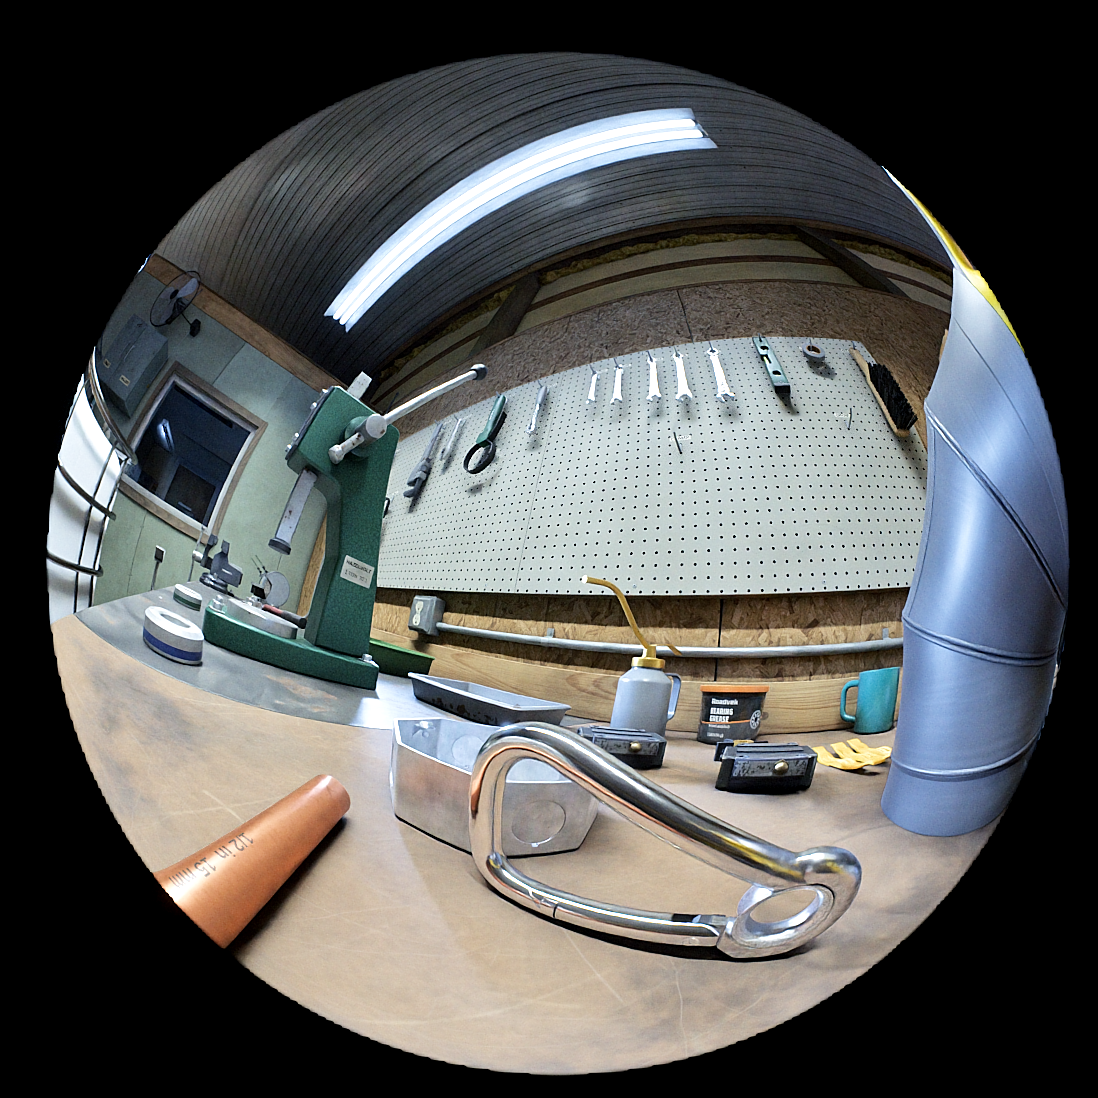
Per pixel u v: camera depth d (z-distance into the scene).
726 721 0.362
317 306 2.361
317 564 1.694
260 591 1.167
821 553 0.451
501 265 2.122
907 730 0.069
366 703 0.288
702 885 0.063
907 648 0.093
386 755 0.166
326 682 0.306
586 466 0.788
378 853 0.063
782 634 0.475
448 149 0.718
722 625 0.541
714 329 0.783
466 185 0.614
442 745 0.174
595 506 0.734
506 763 0.077
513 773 0.182
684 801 0.053
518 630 0.756
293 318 2.452
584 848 0.102
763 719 0.423
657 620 0.608
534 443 0.917
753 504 0.551
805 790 0.137
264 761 0.079
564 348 1.113
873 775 0.113
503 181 0.624
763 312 0.706
